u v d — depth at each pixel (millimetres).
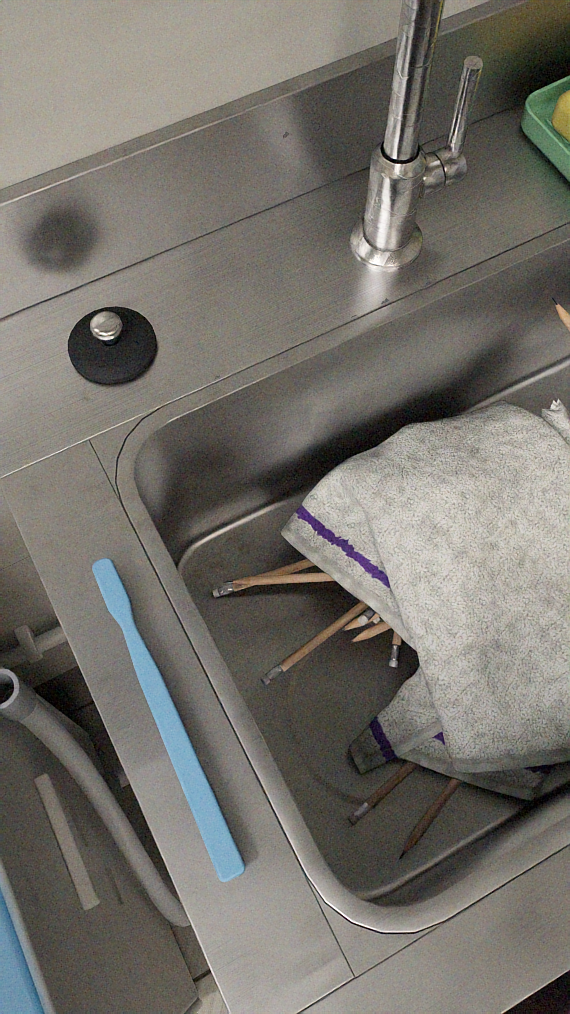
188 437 570
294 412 614
